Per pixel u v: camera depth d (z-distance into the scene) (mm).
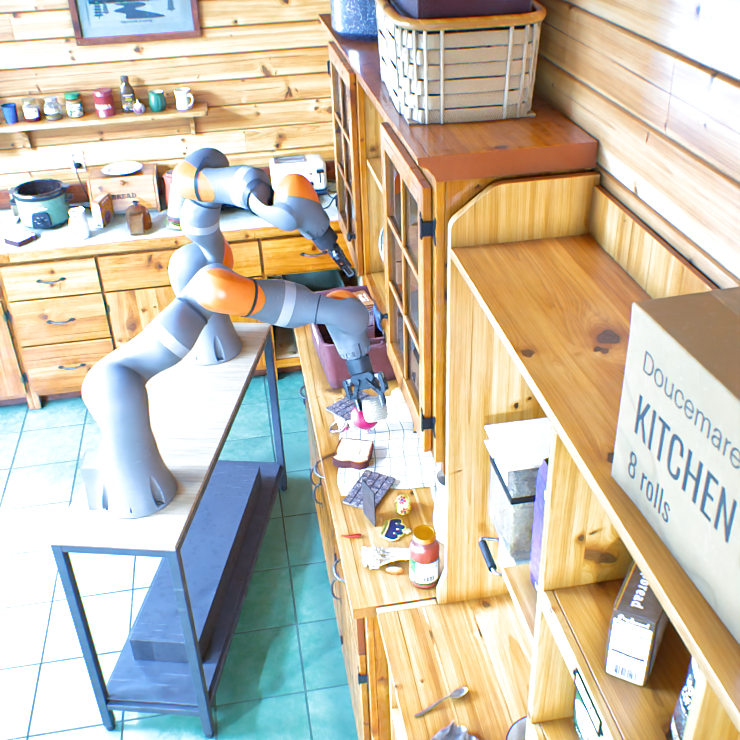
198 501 2754
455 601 2256
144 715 3072
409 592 2289
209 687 2979
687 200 1413
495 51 1775
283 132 4816
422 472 2707
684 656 1283
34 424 4618
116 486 2624
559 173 1755
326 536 3269
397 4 1924
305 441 4404
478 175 1711
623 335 1433
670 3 1393
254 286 2525
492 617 2207
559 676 1516
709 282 1360
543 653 1479
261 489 3860
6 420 4660
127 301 4494
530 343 1422
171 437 2999
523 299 1552
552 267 1658
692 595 953
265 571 3645
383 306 2690
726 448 861
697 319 964
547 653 1481
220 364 3397
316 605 3476
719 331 940
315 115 4799
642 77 1514
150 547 2551
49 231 4470
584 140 1725
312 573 3626
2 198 4725
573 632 1329
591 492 1313
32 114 4436
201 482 2786
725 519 878
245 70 4620
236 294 2487
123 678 3023
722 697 854
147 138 4713
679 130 1411
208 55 4556
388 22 1924
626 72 1572
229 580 3392
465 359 1889
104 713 2975
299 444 4385
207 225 3091
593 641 1312
